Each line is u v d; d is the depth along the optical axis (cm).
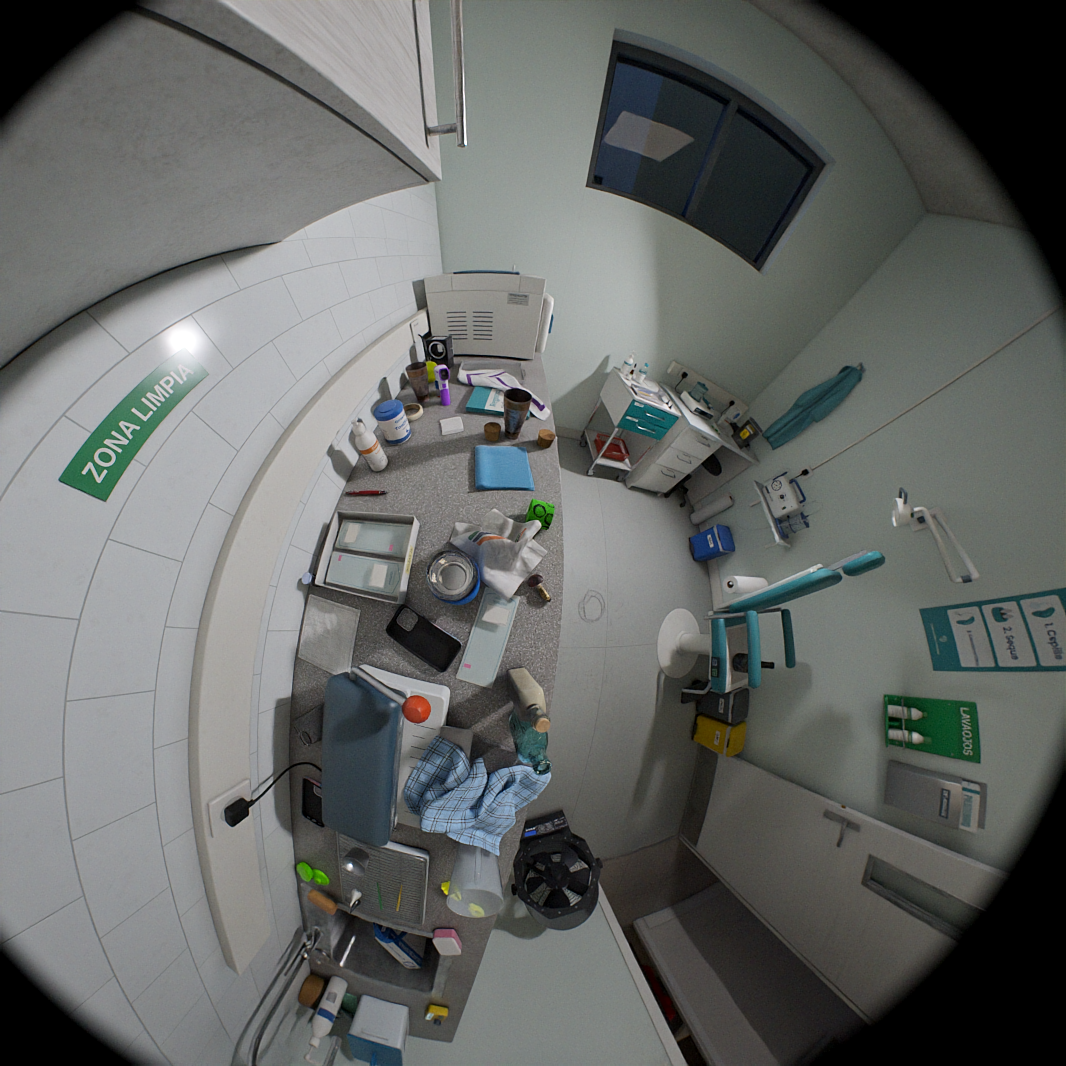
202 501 15.2
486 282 47.4
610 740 85.0
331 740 18.5
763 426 66.2
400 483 51.6
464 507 48.6
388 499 49.8
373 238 22.0
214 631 14.7
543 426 59.7
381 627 38.3
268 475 24.3
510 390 46.6
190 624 12.6
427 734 25.5
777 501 56.2
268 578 26.1
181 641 10.7
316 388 32.5
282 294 14.5
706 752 59.1
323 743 18.3
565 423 167.2
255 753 15.9
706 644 79.3
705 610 113.7
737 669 50.3
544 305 53.3
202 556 15.6
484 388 65.7
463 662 35.9
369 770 17.1
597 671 106.3
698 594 119.8
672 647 104.2
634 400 86.9
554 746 87.7
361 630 37.9
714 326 48.1
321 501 43.6
